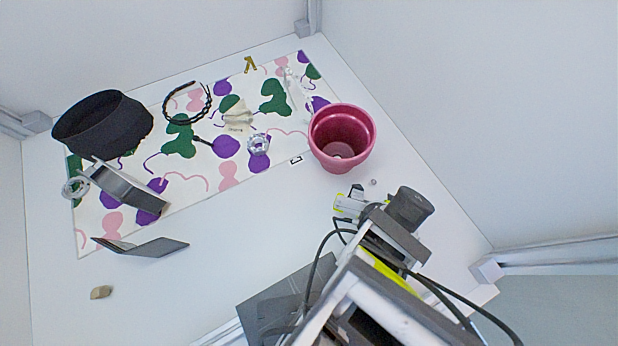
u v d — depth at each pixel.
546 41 0.280
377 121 0.634
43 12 0.465
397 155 0.594
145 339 0.438
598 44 0.244
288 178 0.567
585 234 0.335
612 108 0.256
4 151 0.551
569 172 0.319
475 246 0.509
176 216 0.529
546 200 0.363
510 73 0.329
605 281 0.507
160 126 0.621
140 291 0.469
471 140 0.437
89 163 0.577
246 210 0.536
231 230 0.518
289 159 0.586
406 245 0.283
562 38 0.267
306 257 0.497
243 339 0.439
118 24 0.536
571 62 0.269
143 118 0.582
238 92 0.668
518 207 0.411
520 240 0.438
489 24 0.326
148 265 0.488
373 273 0.129
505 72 0.335
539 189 0.365
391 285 0.127
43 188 0.552
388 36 0.509
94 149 0.529
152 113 0.637
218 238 0.511
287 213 0.534
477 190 0.477
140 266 0.487
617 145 0.265
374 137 0.466
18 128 0.576
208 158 0.586
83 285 0.473
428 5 0.394
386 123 0.632
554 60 0.281
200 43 0.656
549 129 0.317
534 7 0.276
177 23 0.590
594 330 0.580
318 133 0.532
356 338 0.140
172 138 0.607
